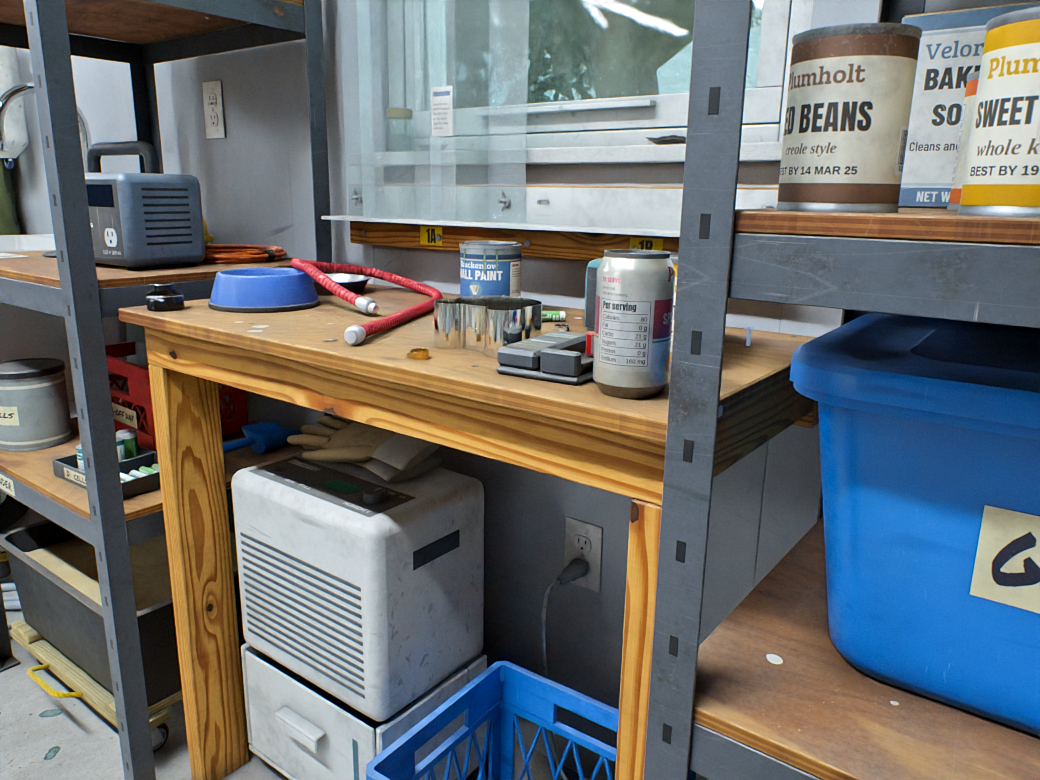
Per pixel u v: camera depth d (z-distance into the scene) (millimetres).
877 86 465
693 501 536
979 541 521
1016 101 428
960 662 555
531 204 1143
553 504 1273
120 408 1529
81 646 1405
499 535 1361
